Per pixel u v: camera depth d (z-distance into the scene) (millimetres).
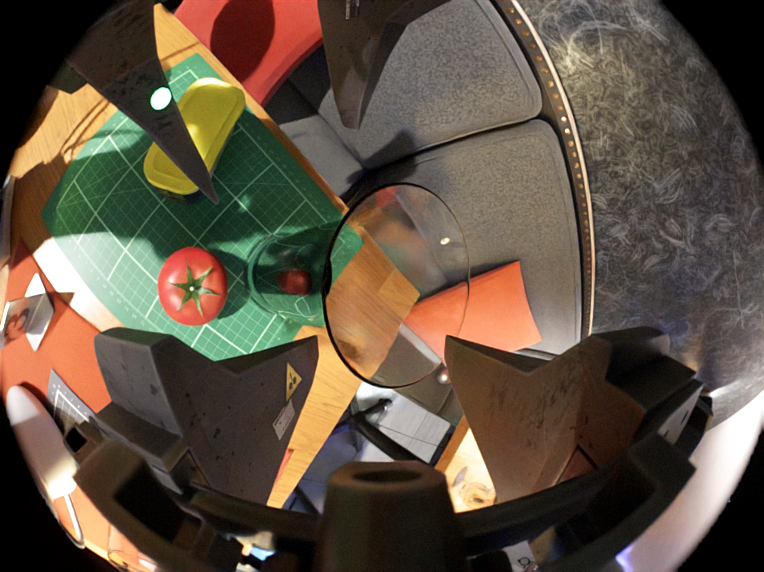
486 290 589
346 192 601
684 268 324
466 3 159
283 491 232
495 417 63
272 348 77
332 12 62
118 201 108
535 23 197
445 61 263
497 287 576
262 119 185
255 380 56
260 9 160
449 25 203
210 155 125
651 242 380
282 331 227
